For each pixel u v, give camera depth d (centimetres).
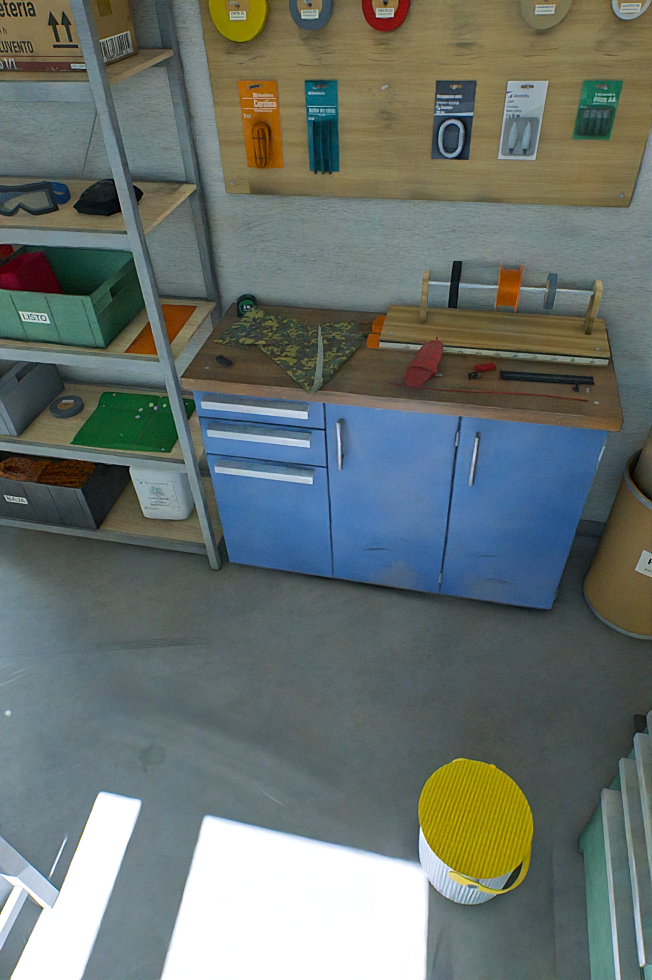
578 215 171.2
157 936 156.6
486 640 214.1
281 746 190.3
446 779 156.5
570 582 230.4
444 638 215.4
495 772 157.2
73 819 177.5
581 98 152.0
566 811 173.8
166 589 235.6
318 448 185.9
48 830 175.7
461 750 187.2
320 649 214.2
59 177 192.4
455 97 157.5
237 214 191.8
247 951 153.7
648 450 186.9
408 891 161.5
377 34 152.7
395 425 174.3
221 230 196.3
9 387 212.6
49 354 188.4
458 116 160.1
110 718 199.2
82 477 250.6
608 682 201.1
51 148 190.7
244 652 214.6
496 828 147.8
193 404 228.2
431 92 158.2
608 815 128.0
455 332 182.8
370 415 173.9
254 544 222.0
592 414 158.1
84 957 154.1
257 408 176.5
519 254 181.5
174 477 231.1
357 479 190.9
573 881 161.6
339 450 179.0
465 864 142.7
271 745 190.7
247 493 205.4
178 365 235.0
